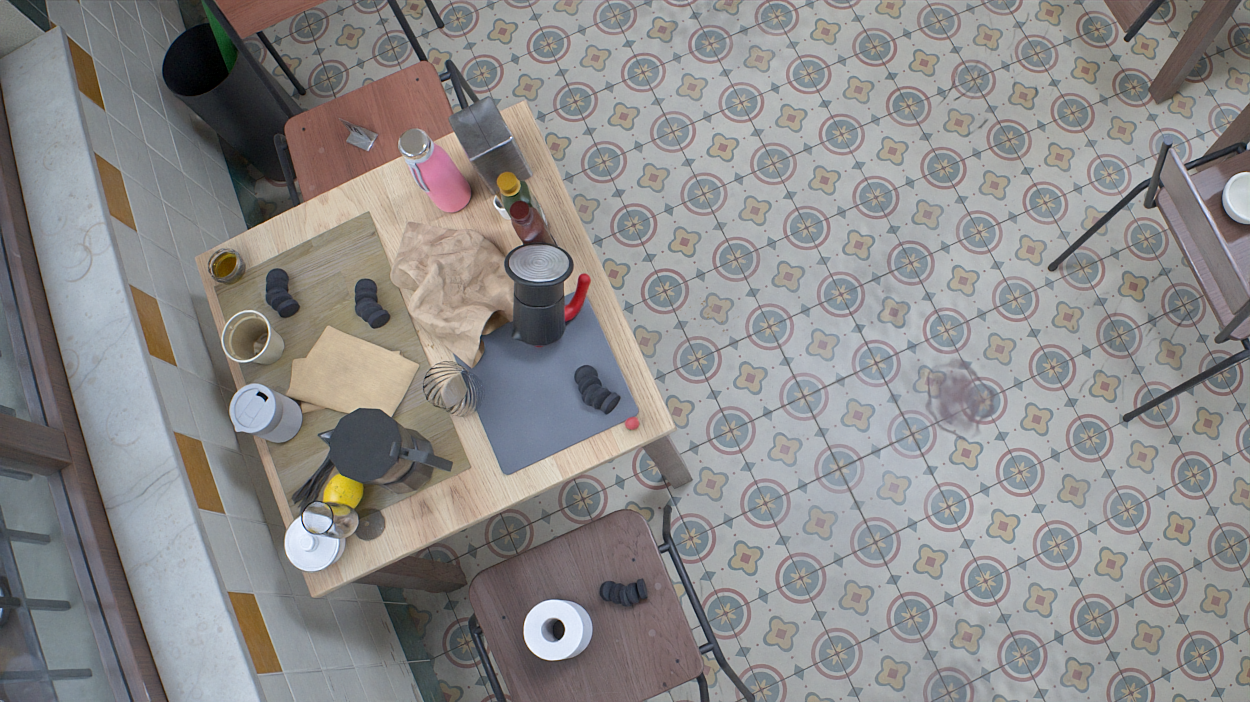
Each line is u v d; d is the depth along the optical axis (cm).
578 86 265.0
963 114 262.6
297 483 171.1
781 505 244.4
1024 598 239.9
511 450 171.6
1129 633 238.2
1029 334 251.6
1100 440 246.7
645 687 192.2
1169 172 179.4
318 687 174.5
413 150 158.5
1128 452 246.1
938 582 240.8
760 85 264.5
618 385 173.5
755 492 245.0
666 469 216.7
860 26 267.6
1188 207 178.3
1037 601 239.8
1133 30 222.1
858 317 252.7
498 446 171.7
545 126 262.9
